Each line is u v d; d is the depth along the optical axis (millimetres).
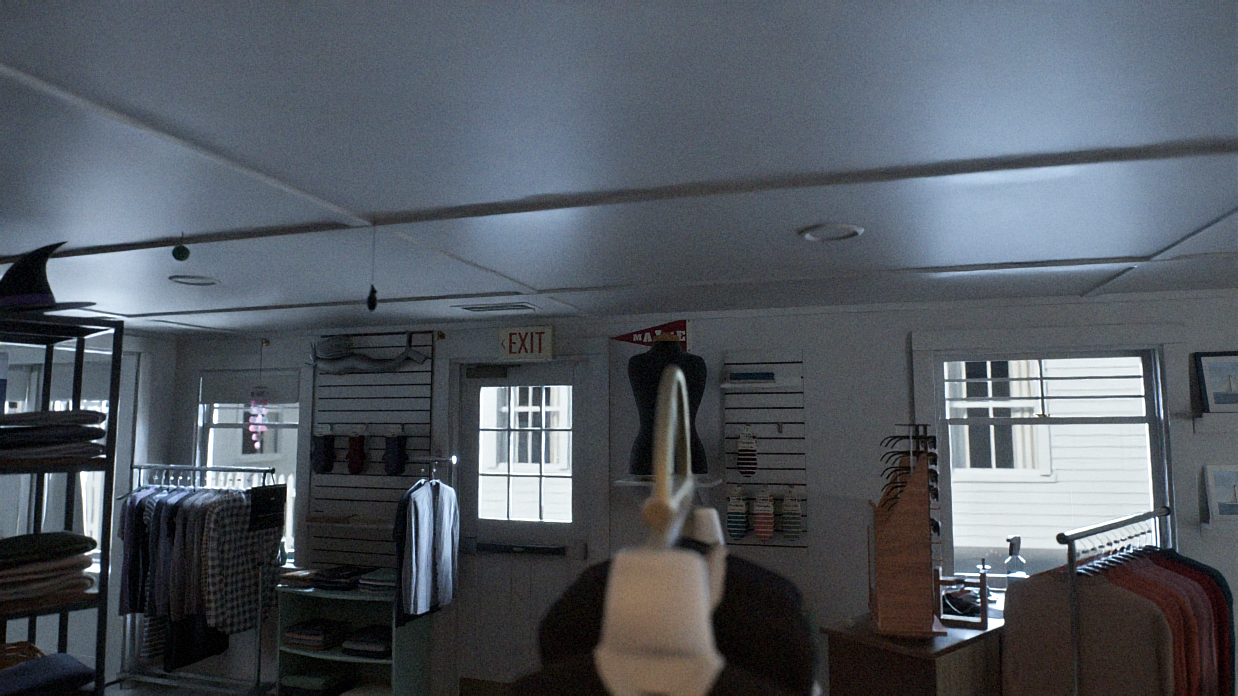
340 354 4528
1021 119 1430
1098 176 1761
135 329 4665
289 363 4694
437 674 4176
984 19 1070
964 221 2175
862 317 3735
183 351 4985
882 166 1706
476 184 1836
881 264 2780
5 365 3769
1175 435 3264
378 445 4440
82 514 5004
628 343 4076
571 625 1206
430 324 4424
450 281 3103
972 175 1712
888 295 3468
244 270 2855
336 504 4482
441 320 4292
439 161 1671
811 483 3721
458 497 4337
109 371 5120
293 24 1082
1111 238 2367
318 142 1549
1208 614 2327
